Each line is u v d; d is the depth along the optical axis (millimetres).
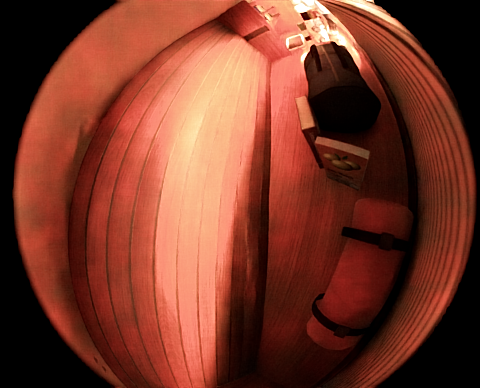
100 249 161
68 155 86
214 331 270
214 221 354
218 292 315
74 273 99
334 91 249
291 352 267
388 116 257
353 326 136
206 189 355
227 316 310
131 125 230
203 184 351
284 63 650
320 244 358
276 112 589
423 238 86
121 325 130
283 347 294
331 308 194
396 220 151
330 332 160
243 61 536
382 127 276
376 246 170
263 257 450
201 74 360
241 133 459
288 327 322
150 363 116
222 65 428
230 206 397
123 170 220
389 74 117
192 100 344
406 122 167
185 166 323
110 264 169
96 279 135
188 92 330
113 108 191
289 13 488
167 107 290
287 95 570
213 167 377
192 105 340
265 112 585
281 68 654
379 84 264
